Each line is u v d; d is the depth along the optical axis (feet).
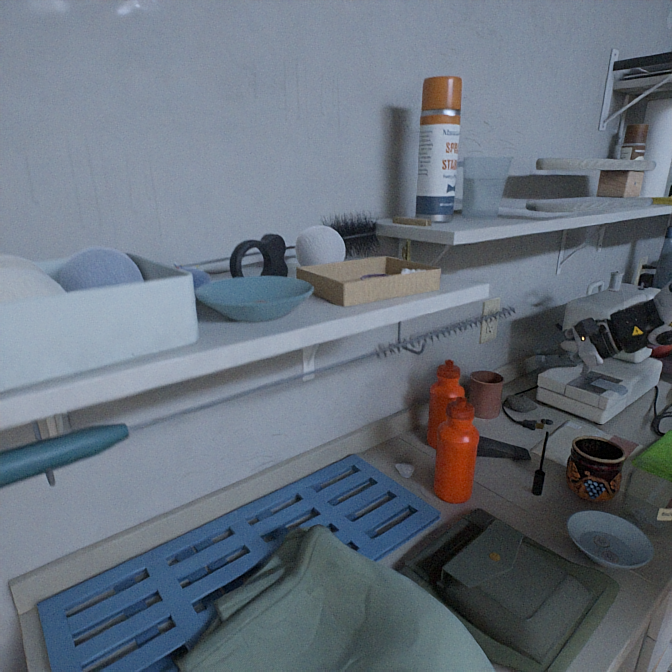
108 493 2.225
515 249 3.932
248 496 2.702
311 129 2.412
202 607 2.088
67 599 2.073
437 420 3.201
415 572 2.204
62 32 1.673
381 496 2.784
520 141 3.583
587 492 2.714
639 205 3.881
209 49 2.000
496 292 3.917
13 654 2.137
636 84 4.104
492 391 3.597
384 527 2.559
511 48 3.238
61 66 1.697
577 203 3.331
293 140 2.363
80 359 1.113
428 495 2.813
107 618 2.024
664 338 2.398
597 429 3.523
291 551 2.256
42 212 1.774
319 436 3.027
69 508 2.127
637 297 3.748
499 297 3.967
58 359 1.081
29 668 1.833
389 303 1.746
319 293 1.818
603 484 2.664
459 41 2.911
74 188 1.819
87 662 1.817
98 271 1.363
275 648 1.807
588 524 2.511
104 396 1.132
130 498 2.304
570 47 3.681
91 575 2.215
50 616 1.993
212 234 2.221
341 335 1.576
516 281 4.074
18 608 2.040
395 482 2.855
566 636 1.869
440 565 2.243
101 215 1.903
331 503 2.726
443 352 3.658
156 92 1.914
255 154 2.254
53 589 2.117
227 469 2.631
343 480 2.876
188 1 1.902
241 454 2.666
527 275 4.166
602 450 2.852
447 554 2.285
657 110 4.352
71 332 1.086
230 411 2.543
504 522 2.594
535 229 2.684
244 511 2.612
